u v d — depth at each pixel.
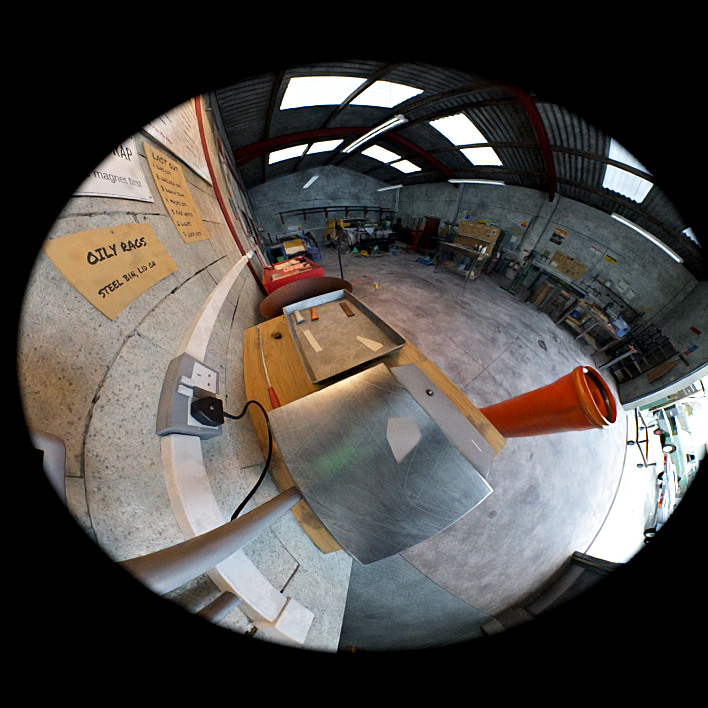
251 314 0.639
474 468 0.144
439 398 0.265
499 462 0.796
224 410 0.213
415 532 0.089
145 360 0.085
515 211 2.126
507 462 0.780
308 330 0.454
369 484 0.140
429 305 2.152
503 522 0.412
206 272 0.289
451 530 0.473
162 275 0.115
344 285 0.897
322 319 0.491
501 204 2.270
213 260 0.336
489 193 2.205
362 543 0.080
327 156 1.881
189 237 0.176
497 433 0.252
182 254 0.167
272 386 0.334
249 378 0.345
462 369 1.409
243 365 0.379
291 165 1.880
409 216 5.663
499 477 0.709
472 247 2.534
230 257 0.516
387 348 0.408
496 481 0.692
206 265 0.288
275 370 0.364
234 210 0.663
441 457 0.160
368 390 0.228
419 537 0.083
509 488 0.620
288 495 0.118
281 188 2.926
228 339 0.353
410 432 0.184
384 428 0.190
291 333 0.393
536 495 0.489
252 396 0.313
